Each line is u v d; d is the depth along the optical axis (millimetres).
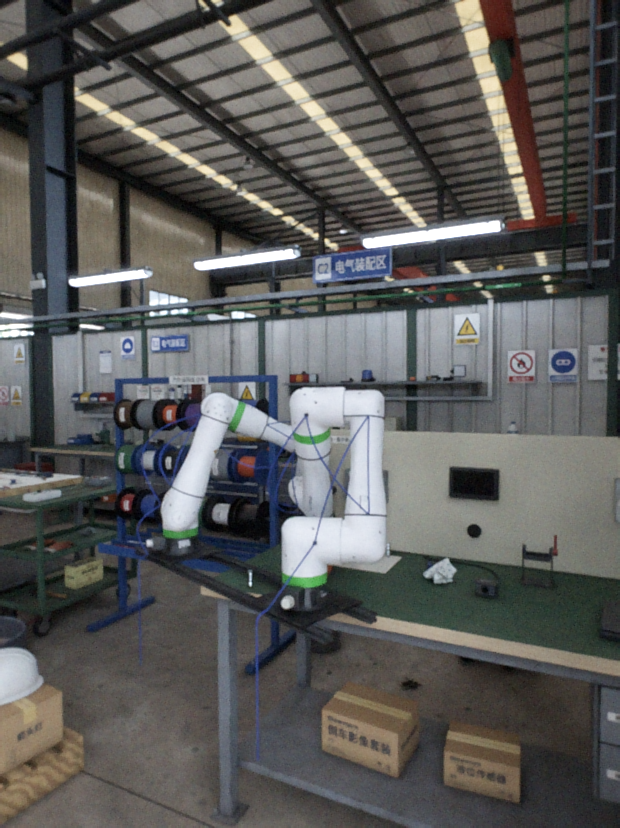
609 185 4596
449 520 2164
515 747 1831
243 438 5876
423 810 1713
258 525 3110
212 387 6542
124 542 3515
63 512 6425
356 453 1621
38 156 7741
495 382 5103
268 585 1868
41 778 2028
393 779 1851
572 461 1960
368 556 1544
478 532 2110
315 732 2110
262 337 6185
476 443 2107
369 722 1909
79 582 3775
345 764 1927
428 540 2204
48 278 7947
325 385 5864
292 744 2039
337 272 5780
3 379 8230
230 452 3207
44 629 3381
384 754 1875
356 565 2077
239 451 3183
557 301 4845
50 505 3362
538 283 4788
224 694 1916
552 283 4746
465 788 1798
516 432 4911
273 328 6140
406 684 2781
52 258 8003
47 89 7897
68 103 8185
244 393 6320
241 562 2031
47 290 7756
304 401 1656
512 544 2062
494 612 1628
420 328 5399
